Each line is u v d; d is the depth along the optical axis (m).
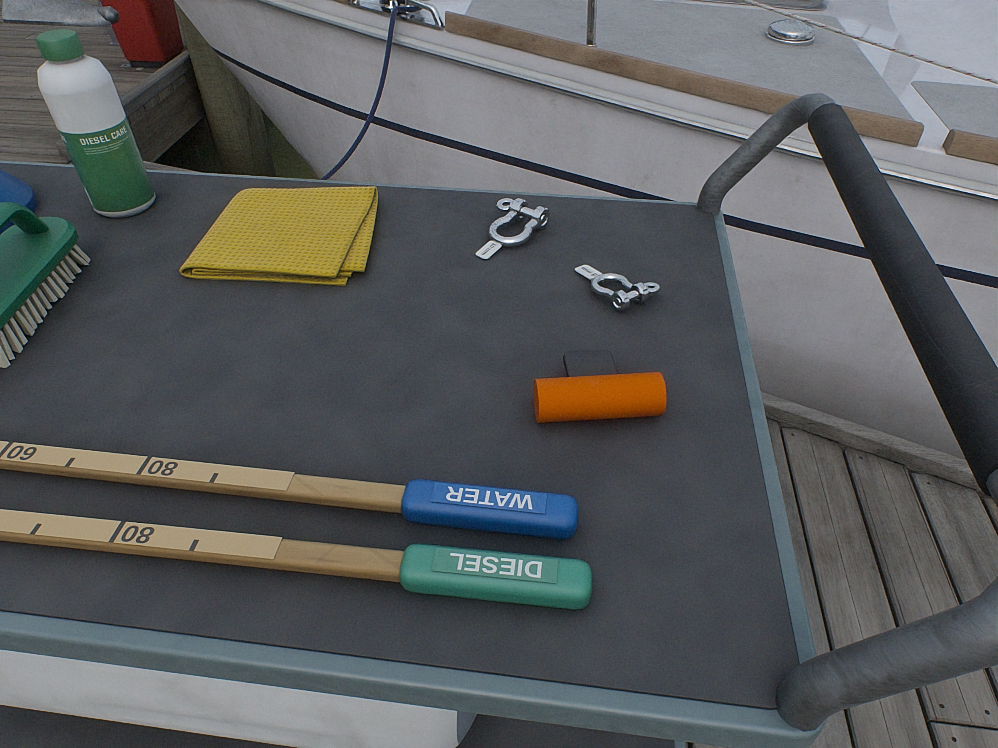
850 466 1.700
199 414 0.504
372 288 0.619
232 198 0.741
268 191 0.724
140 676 0.569
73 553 0.418
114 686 0.574
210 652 0.374
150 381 0.530
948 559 1.505
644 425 0.495
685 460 0.470
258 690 0.559
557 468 0.466
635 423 0.496
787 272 1.904
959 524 1.572
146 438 0.486
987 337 1.768
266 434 0.489
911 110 1.722
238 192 0.751
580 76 1.873
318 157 2.836
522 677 0.363
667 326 0.578
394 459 0.472
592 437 0.486
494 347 0.558
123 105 3.248
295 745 0.596
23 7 2.785
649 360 0.546
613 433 0.489
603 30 2.073
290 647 0.375
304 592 0.398
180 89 3.686
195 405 0.510
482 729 0.686
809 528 1.565
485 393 0.519
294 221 0.682
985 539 1.542
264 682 0.383
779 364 2.148
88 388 0.524
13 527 0.413
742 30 2.138
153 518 0.436
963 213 1.607
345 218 0.686
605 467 0.466
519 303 0.602
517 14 2.150
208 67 3.644
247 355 0.552
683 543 0.422
